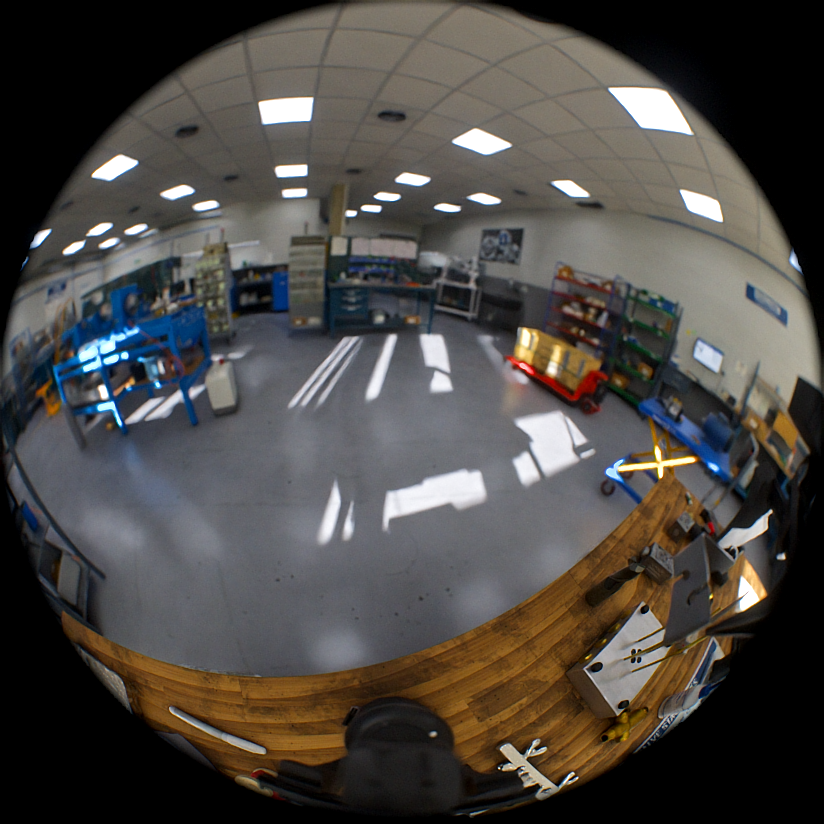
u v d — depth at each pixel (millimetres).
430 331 4631
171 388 2248
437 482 1628
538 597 282
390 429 2077
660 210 1651
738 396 1377
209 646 517
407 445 1925
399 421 2187
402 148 2466
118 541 678
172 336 1357
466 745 95
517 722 115
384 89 1029
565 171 2092
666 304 2166
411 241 4208
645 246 2364
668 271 2143
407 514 1391
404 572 1080
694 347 2044
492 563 1139
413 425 2157
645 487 1599
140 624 383
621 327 1976
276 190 3971
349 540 1201
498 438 2104
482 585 1031
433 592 997
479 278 6674
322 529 1232
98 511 725
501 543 1247
